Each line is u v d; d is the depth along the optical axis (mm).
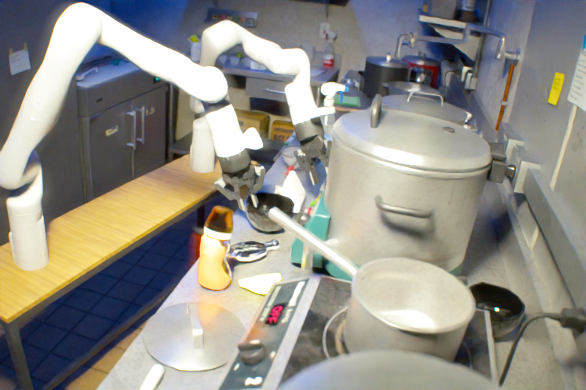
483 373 719
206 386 781
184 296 994
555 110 1093
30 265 1247
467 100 2589
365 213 972
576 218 866
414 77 2812
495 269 1207
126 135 2943
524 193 1154
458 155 915
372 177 939
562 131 1024
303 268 1028
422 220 938
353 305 716
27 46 1954
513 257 1157
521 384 837
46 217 2335
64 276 1252
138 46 1014
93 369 1909
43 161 2234
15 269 1248
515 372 866
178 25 3780
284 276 1099
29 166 1151
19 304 1123
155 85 3176
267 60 1320
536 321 904
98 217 1559
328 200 1070
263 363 729
